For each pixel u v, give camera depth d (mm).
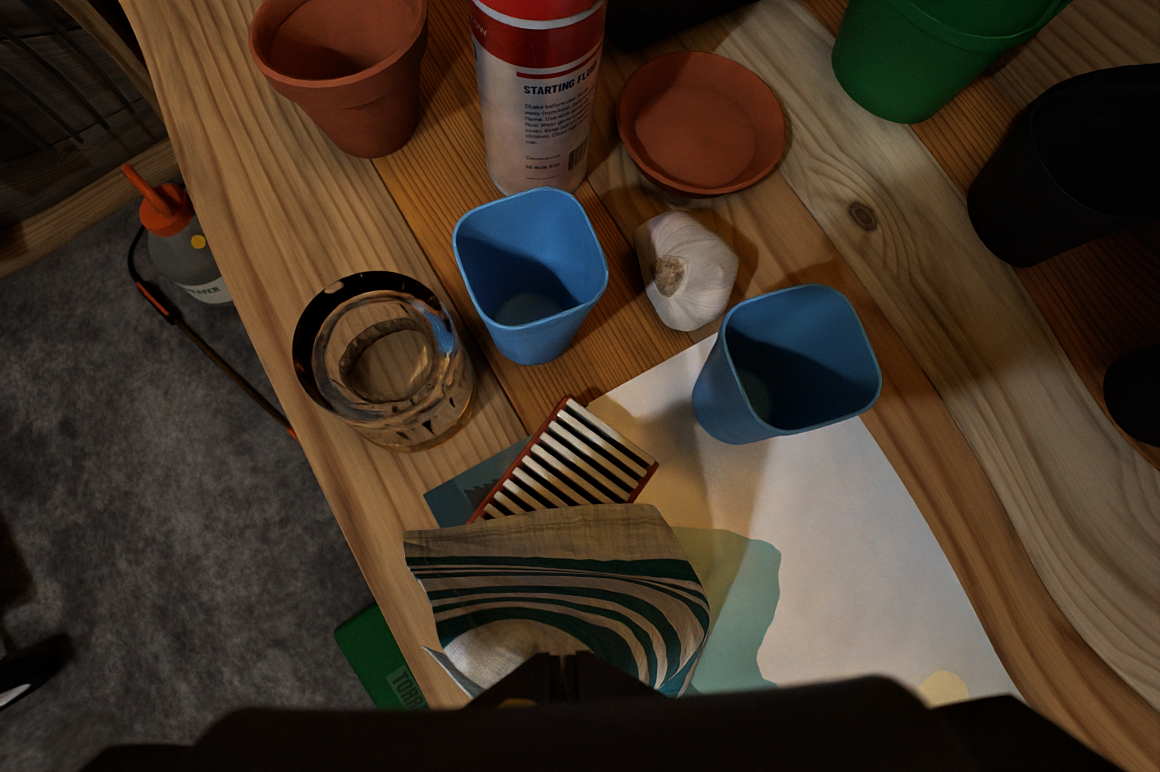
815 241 396
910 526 351
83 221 1280
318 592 1140
